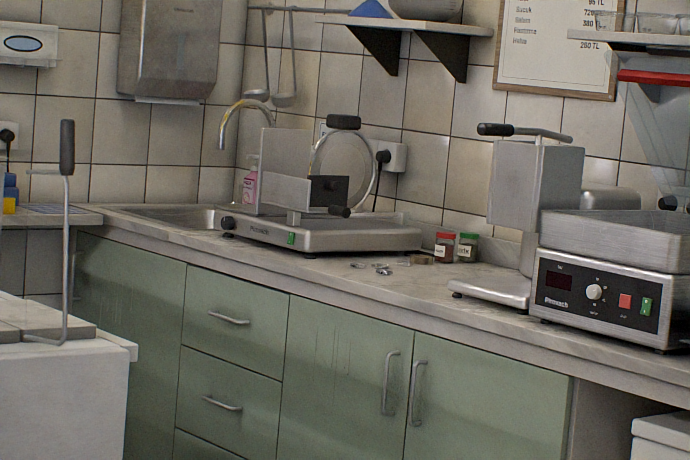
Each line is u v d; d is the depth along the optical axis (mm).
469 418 3132
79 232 4408
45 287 4433
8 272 4347
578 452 2952
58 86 4361
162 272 4056
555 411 2943
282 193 3740
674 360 2765
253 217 3848
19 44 4180
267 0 4670
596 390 2959
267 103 4674
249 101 4371
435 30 3766
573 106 3687
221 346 3840
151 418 4106
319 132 4470
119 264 4232
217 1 4521
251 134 4742
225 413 3829
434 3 3820
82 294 4397
